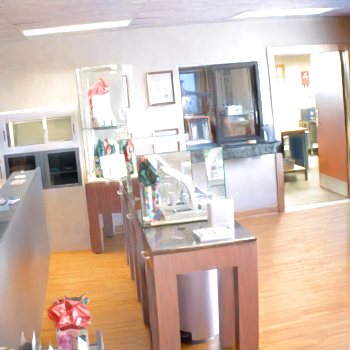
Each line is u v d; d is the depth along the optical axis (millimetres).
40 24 5801
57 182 7444
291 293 4693
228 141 7488
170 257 3283
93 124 6660
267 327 4099
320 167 8748
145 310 4461
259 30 7378
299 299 4529
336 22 7395
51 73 7354
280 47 7386
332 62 7858
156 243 3423
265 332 4017
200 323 4017
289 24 7381
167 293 3300
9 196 4530
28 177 5541
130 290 5336
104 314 4804
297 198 8262
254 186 7545
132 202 4385
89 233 7246
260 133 7509
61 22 5827
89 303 5104
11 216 3814
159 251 3275
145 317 4466
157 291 3298
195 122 7404
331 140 8216
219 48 7384
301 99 12458
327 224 6647
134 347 4086
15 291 3450
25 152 6823
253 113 7547
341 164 7920
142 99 7412
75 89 7379
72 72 7361
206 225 3704
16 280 3559
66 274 6019
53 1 4379
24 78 7350
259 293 4820
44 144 6803
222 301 3817
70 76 7364
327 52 7497
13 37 6816
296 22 7381
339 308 4185
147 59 7372
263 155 7515
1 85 7349
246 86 7515
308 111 11999
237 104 7531
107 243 7094
